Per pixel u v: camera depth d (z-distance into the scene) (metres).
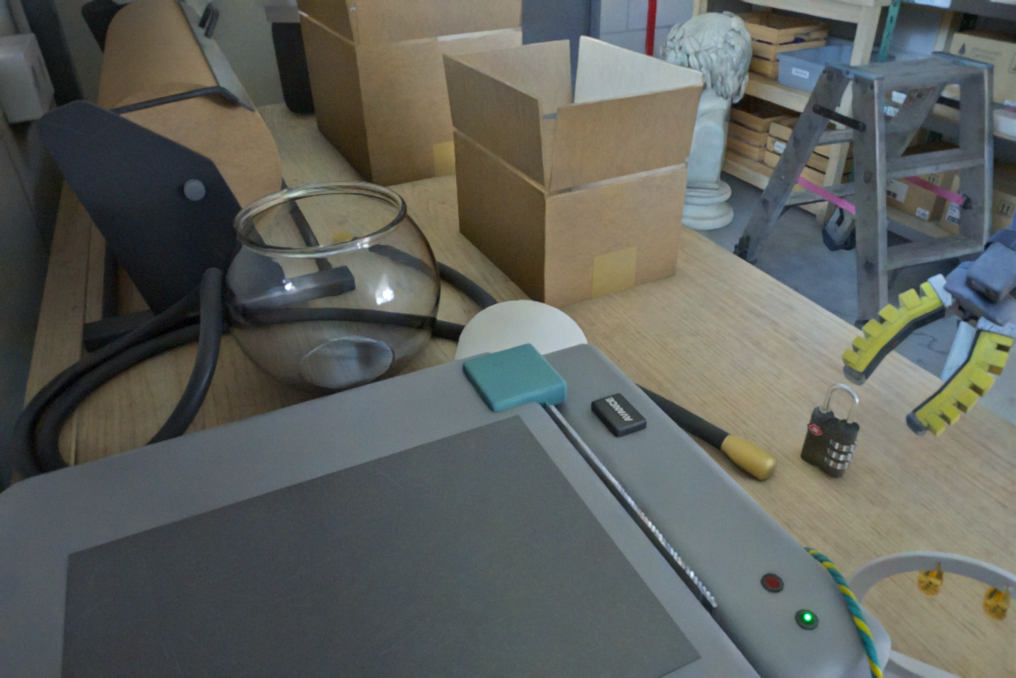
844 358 0.470
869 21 2.488
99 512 0.230
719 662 0.181
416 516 0.225
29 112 0.909
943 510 0.443
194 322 0.634
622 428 0.266
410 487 0.236
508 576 0.205
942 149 2.721
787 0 2.796
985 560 0.410
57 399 0.562
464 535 0.218
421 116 0.904
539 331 0.456
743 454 0.469
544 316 0.472
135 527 0.224
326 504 0.230
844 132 2.246
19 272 0.778
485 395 0.273
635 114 0.582
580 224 0.625
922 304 0.456
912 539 0.425
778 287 0.684
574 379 0.298
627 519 0.223
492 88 0.617
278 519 0.225
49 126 0.523
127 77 0.628
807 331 0.619
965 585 0.396
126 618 0.196
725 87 2.584
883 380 0.557
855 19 2.544
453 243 0.782
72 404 0.542
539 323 0.463
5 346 0.663
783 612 0.202
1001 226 2.389
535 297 0.665
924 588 0.307
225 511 0.229
